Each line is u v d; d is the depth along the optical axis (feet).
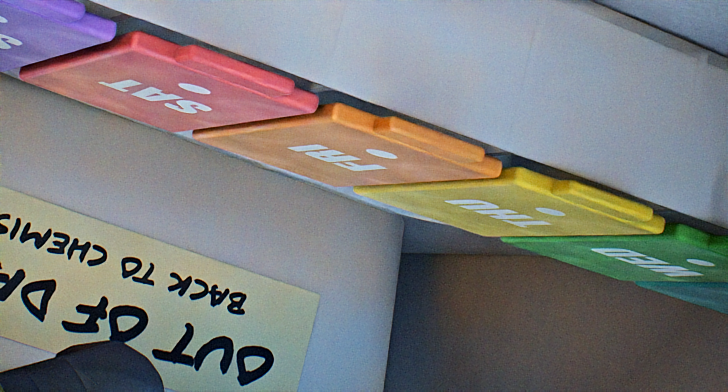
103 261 1.485
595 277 1.720
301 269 1.566
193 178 1.539
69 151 1.494
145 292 1.496
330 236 1.585
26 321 1.444
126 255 1.495
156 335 1.492
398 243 1.638
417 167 0.881
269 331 1.538
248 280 1.540
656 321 1.613
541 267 1.806
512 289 1.838
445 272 1.964
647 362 1.603
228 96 0.827
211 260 1.528
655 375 1.586
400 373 1.971
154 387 0.713
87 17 0.772
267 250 1.555
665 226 0.910
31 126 1.484
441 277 1.968
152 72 0.818
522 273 1.832
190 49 0.775
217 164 1.552
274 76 0.790
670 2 0.868
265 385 1.526
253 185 1.563
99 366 0.705
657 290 1.089
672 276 1.020
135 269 1.496
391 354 2.003
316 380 1.549
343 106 0.823
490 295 1.870
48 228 1.470
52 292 1.459
